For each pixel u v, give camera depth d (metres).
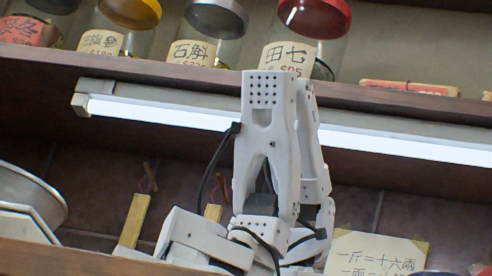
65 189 1.791
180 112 1.584
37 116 1.768
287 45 1.637
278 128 1.250
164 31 1.887
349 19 1.698
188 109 1.583
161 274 1.068
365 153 1.610
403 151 1.497
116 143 1.777
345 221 1.679
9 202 1.295
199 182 1.752
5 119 1.805
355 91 1.510
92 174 1.794
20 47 1.644
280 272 1.314
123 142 1.769
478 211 1.646
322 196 1.322
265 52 1.656
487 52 1.756
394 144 1.500
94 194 1.778
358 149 1.606
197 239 1.190
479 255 1.617
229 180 1.744
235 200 1.272
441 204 1.662
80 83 1.623
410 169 1.616
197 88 1.578
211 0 1.709
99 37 1.713
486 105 1.465
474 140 1.470
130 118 1.698
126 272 1.076
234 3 1.715
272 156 1.253
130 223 1.694
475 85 1.736
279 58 1.632
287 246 1.254
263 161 1.280
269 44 1.658
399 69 1.772
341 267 1.643
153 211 1.745
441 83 1.748
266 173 1.318
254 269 1.238
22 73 1.667
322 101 1.524
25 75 1.670
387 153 1.595
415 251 1.632
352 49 1.804
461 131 1.478
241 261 1.199
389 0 1.816
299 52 1.630
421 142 1.501
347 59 1.798
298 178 1.258
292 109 1.257
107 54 1.700
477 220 1.641
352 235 1.661
